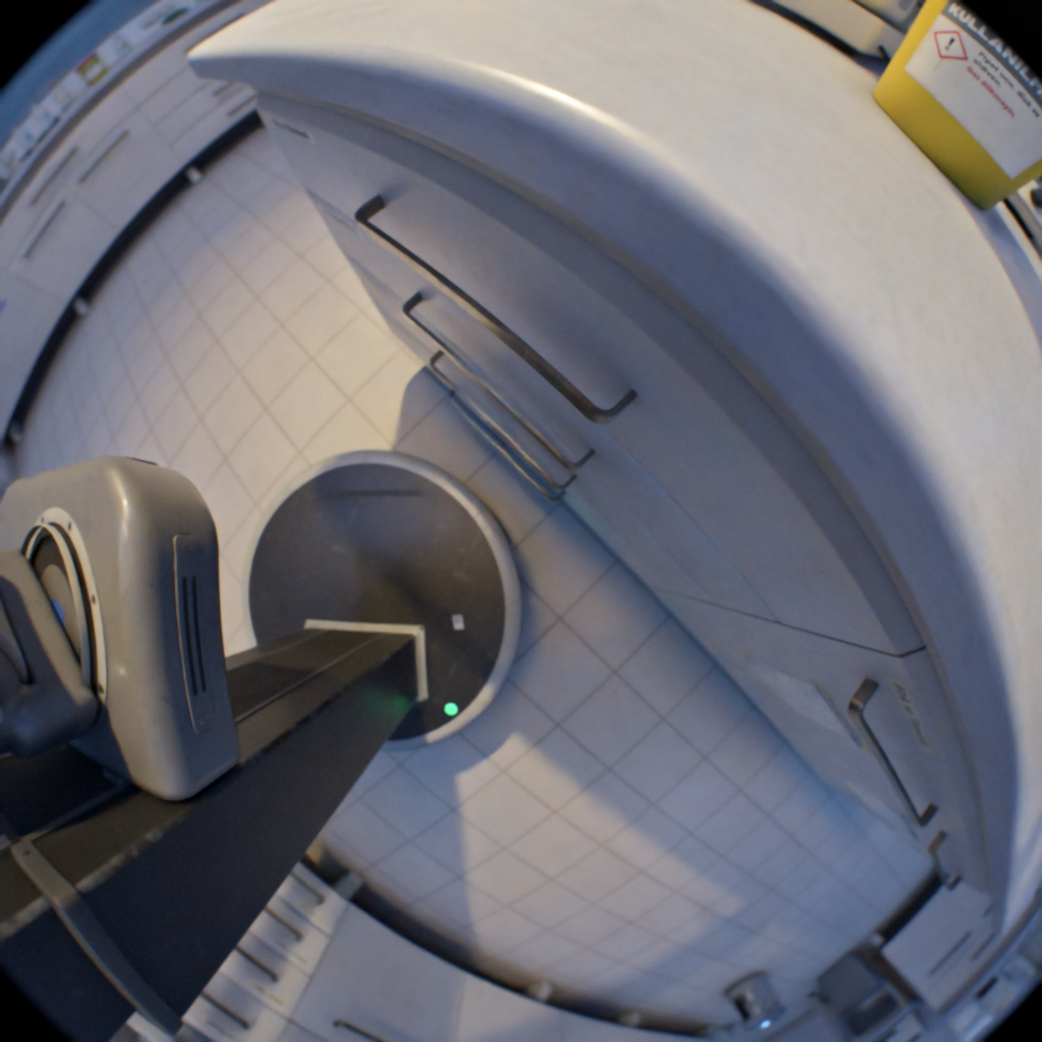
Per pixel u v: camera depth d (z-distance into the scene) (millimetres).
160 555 152
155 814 118
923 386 67
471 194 189
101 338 990
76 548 132
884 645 191
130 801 117
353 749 373
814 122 72
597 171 83
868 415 79
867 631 202
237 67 97
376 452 704
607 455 392
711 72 73
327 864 907
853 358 72
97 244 784
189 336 983
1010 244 74
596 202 95
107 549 133
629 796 925
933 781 209
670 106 71
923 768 218
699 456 246
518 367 387
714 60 74
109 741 128
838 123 73
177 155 790
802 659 345
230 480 960
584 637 945
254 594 686
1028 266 74
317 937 569
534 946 893
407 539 692
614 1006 867
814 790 921
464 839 917
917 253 70
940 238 71
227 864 147
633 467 360
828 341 75
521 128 83
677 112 71
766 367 100
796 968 862
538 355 249
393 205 260
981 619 72
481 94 77
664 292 162
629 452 346
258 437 966
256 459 963
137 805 117
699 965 880
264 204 1010
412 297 420
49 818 65
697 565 424
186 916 95
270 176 1018
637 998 870
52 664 106
